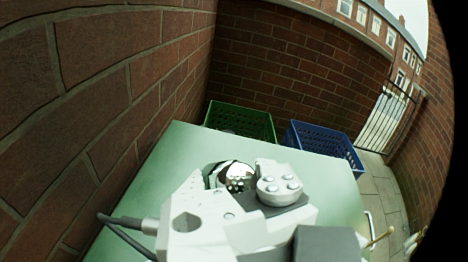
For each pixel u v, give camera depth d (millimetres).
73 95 147
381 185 686
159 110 398
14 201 81
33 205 103
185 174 273
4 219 64
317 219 187
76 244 163
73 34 124
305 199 56
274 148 335
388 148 880
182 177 268
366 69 667
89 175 193
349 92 804
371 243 68
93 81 171
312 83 896
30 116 101
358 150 1111
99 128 200
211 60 1056
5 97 75
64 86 133
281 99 1031
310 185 249
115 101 223
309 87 917
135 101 278
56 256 119
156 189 244
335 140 911
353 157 704
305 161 302
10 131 82
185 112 687
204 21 627
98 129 199
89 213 197
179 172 276
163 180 260
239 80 1066
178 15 355
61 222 140
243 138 358
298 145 767
